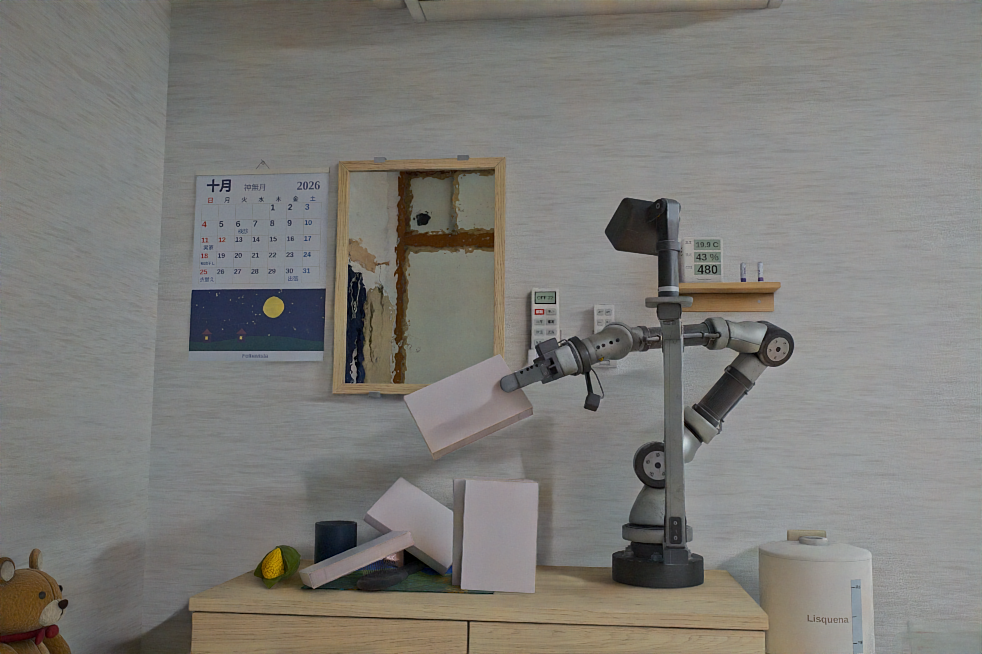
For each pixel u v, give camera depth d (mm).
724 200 1902
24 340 1547
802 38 1919
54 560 1631
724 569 1822
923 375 1819
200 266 2012
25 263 1551
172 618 1940
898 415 1816
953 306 1827
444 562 1688
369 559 1541
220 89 2058
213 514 1954
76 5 1707
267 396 1968
